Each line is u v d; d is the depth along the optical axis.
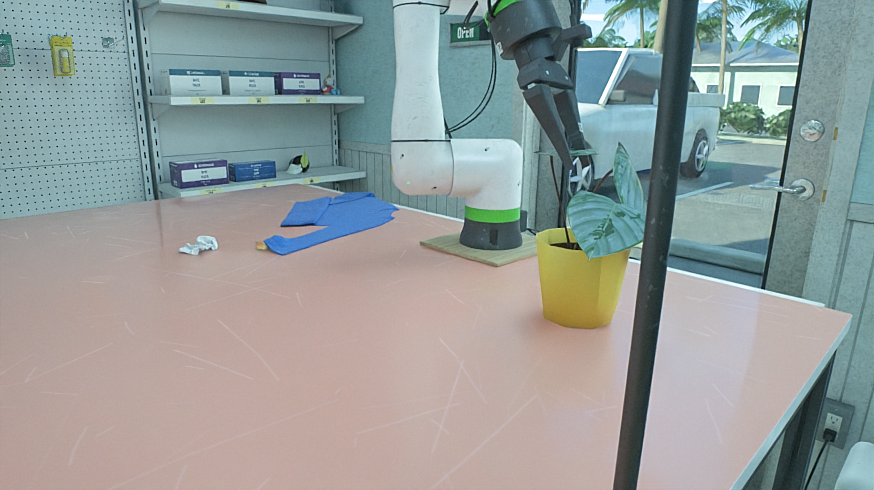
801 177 1.484
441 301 1.000
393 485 0.527
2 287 1.032
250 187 2.318
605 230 0.743
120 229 1.482
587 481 0.535
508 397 0.685
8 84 1.868
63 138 2.018
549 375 0.740
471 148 1.247
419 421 0.633
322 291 1.041
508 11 0.784
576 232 0.738
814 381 0.780
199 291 1.031
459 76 2.213
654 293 0.377
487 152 1.249
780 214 1.538
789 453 1.021
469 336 0.857
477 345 0.827
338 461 0.561
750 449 0.584
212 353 0.788
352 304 0.980
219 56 2.414
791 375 0.742
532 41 0.794
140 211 1.706
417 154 1.216
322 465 0.554
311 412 0.647
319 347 0.813
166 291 1.028
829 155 1.400
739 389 0.706
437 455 0.573
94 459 0.553
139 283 1.068
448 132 1.369
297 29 2.591
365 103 2.677
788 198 1.516
